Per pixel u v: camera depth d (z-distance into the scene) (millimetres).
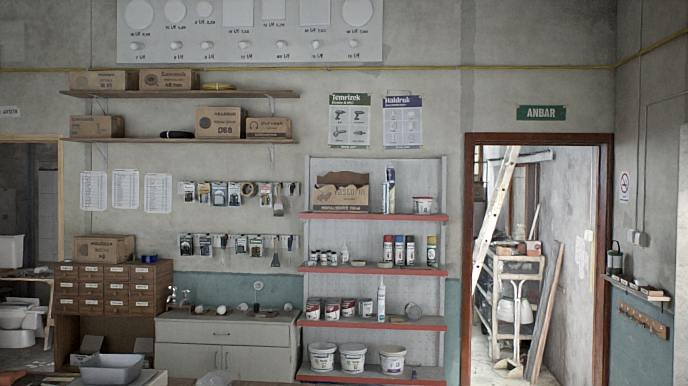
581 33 3860
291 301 4087
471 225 3945
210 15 4060
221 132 3846
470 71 3932
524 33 3893
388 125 3991
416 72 3965
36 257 7490
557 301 5142
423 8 3949
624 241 3648
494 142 3930
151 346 4095
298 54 4017
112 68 4130
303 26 4002
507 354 5873
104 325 4210
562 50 3874
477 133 3925
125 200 4176
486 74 3923
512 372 5186
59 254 4234
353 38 3980
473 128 3940
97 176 4191
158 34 4104
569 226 4815
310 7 3970
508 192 7409
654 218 3227
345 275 4013
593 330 4046
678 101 2969
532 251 5561
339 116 4021
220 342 3745
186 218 4140
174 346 3773
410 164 3952
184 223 4143
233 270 4119
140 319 4184
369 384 3946
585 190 4418
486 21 3913
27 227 7449
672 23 3046
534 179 6020
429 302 3965
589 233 4239
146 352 4187
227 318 3791
